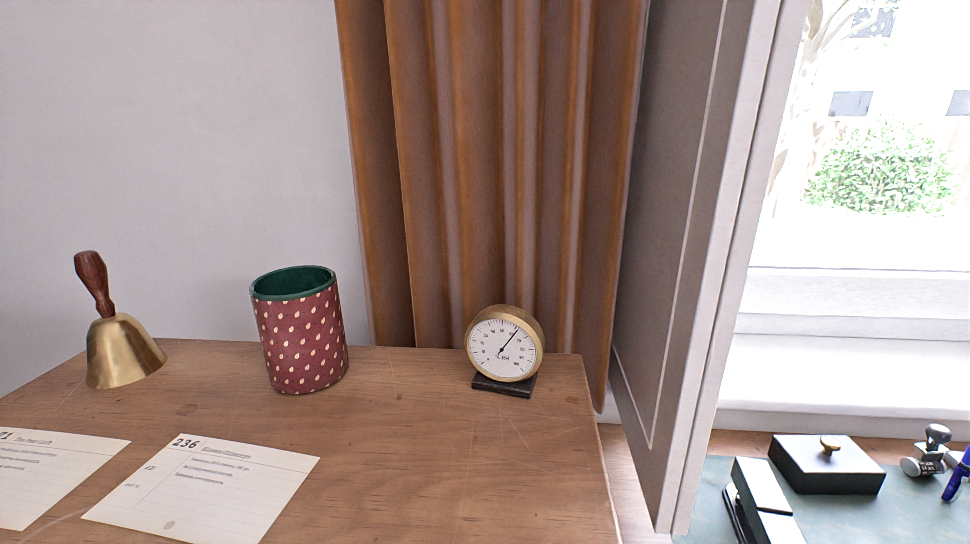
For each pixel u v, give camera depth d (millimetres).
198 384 399
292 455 317
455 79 444
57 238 684
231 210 641
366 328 696
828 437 583
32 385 400
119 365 397
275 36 547
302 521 268
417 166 510
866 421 680
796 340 802
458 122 460
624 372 572
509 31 446
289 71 562
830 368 717
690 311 355
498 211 588
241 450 321
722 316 342
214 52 561
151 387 395
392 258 584
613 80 454
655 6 469
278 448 324
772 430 701
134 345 406
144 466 309
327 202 623
